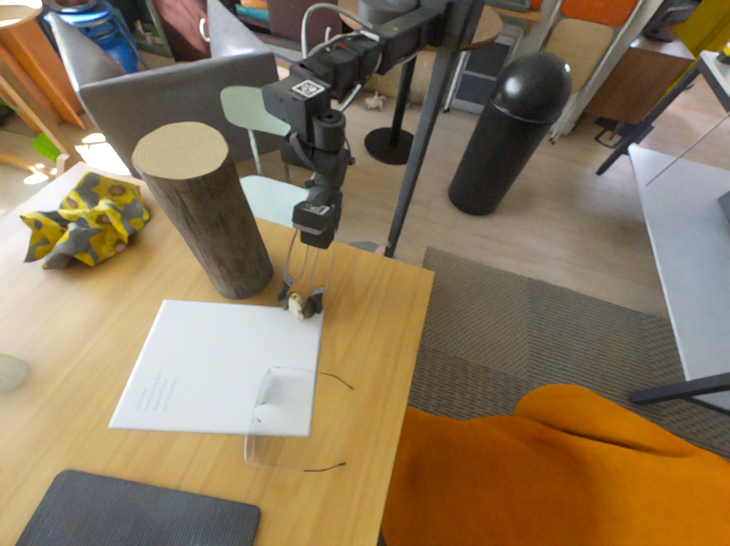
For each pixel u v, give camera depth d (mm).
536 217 1814
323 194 460
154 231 631
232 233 413
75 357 484
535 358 1318
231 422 451
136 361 488
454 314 1405
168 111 1108
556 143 2270
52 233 551
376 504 412
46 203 649
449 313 1406
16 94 1109
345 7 1371
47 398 450
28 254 540
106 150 1837
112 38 2070
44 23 1811
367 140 2068
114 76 1087
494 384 1243
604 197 1967
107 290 551
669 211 1589
